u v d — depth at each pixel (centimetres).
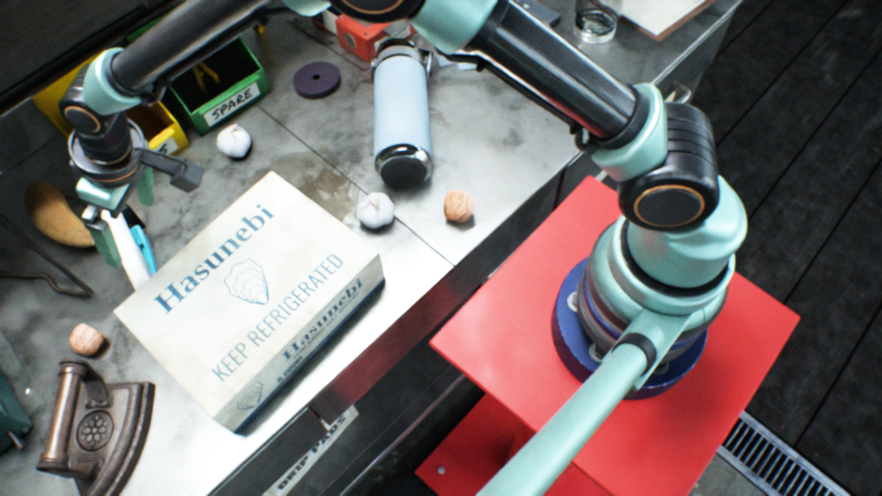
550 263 72.3
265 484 77.4
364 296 73.1
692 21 98.0
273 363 64.2
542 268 72.1
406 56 85.0
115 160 54.5
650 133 36.2
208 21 35.0
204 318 66.0
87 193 52.6
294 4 31.8
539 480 29.9
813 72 210.8
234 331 65.0
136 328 65.8
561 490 143.0
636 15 98.1
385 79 83.0
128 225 79.3
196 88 95.3
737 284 69.5
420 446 151.9
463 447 149.8
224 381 62.2
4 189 88.0
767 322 66.8
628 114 36.5
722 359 65.0
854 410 148.4
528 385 65.1
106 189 53.1
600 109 36.0
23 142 89.0
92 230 56.0
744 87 208.1
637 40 95.9
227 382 62.1
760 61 214.7
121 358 72.5
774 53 216.6
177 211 83.4
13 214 85.3
